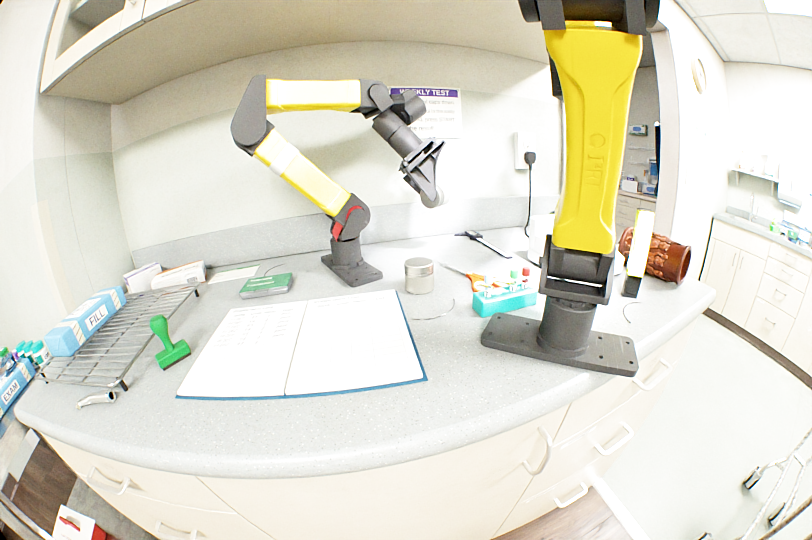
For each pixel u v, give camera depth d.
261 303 0.451
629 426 0.468
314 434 0.211
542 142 0.789
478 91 0.686
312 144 0.638
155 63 0.330
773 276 0.788
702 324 1.418
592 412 0.334
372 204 0.734
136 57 0.265
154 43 0.260
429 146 0.554
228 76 0.506
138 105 0.435
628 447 0.814
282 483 0.221
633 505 0.559
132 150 0.476
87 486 0.315
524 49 0.601
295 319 0.385
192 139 0.537
